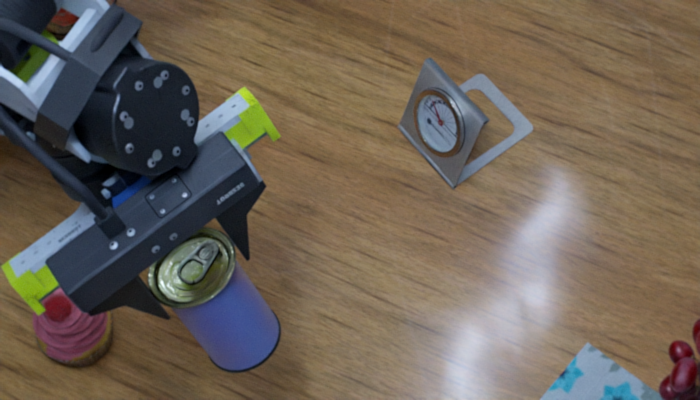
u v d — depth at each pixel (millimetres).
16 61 834
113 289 863
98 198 902
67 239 929
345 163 1300
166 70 832
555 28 1340
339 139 1312
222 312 988
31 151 812
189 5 1395
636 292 1216
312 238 1271
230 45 1369
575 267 1232
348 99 1329
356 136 1311
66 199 1314
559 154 1281
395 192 1282
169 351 1237
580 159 1277
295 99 1335
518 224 1256
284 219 1282
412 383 1202
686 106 1289
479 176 1280
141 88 820
